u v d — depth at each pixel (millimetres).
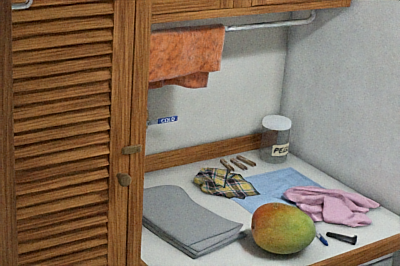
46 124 1439
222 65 2209
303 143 2325
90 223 1577
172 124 2182
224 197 2065
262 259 1781
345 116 2153
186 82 1962
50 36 1389
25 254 1521
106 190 1580
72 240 1564
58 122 1453
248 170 2236
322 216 1988
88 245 1594
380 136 2049
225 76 2229
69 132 1475
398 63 1954
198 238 1807
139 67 1509
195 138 2247
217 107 2253
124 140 1549
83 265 1608
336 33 2131
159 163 2188
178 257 1765
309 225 1774
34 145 1448
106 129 1517
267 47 2281
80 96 1472
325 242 1856
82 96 1474
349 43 2094
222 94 2246
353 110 2122
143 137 1573
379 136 2052
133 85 1516
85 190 1542
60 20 1390
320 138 2257
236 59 2230
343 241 1881
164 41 1818
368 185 2115
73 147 1488
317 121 2256
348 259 1801
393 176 2029
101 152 1531
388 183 2049
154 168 2184
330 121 2209
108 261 1635
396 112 1987
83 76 1453
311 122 2280
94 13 1413
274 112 2389
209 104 2232
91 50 1441
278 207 1783
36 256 1532
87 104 1476
